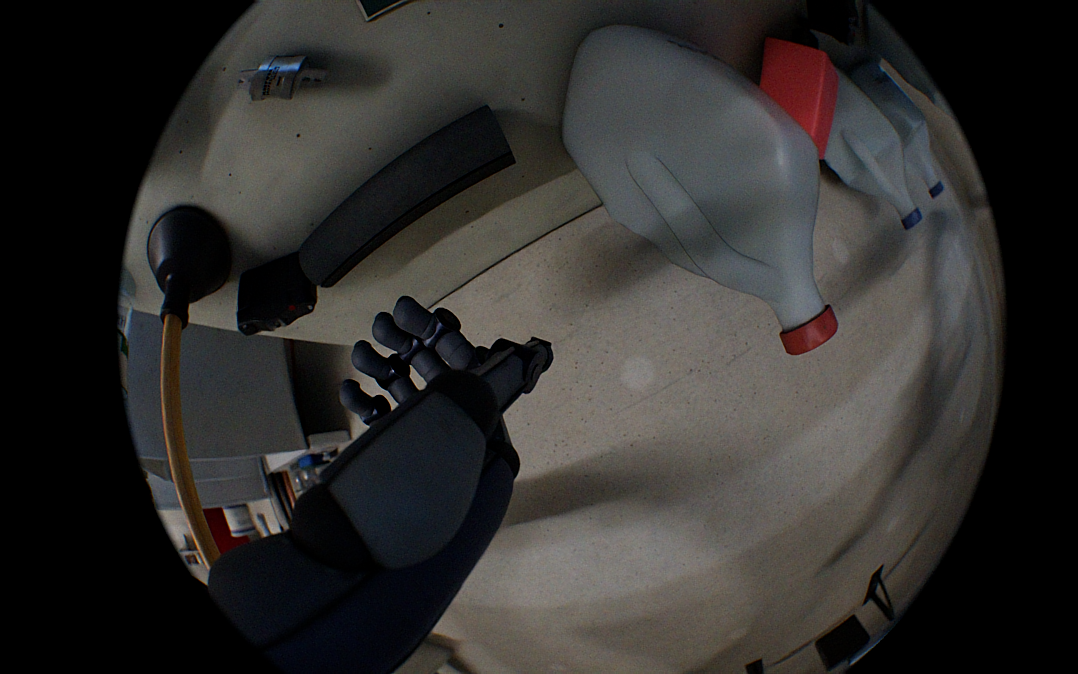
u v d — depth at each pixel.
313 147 0.112
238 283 0.142
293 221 0.150
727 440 0.302
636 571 0.301
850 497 0.213
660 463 0.322
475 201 0.262
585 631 0.294
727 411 0.308
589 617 0.299
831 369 0.267
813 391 0.273
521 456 0.372
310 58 0.053
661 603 0.276
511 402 0.082
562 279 0.389
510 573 0.348
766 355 0.302
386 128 0.139
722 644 0.210
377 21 0.060
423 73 0.114
